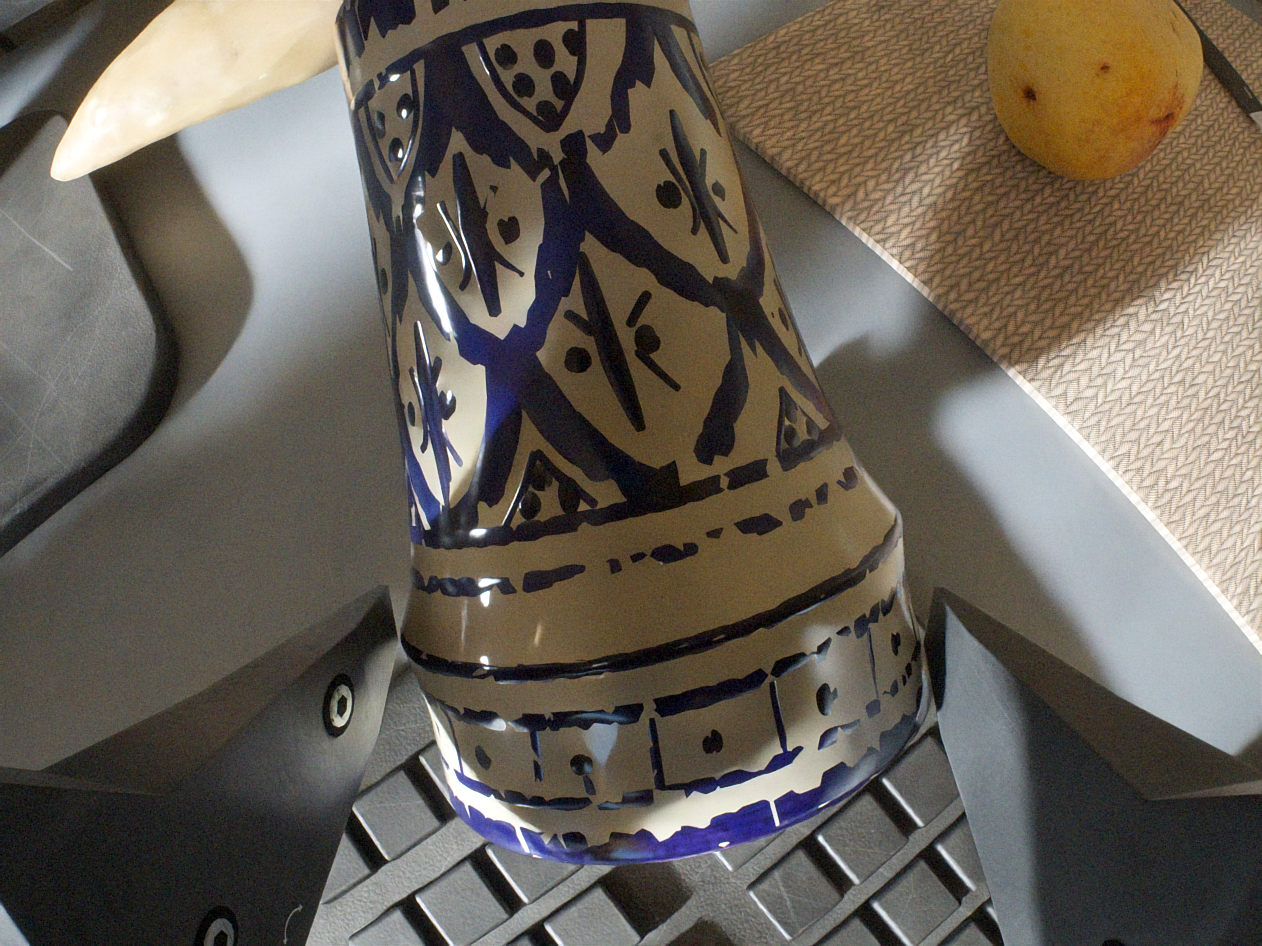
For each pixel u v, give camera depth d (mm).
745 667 99
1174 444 225
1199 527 215
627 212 102
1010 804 94
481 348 104
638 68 103
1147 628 209
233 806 82
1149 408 230
